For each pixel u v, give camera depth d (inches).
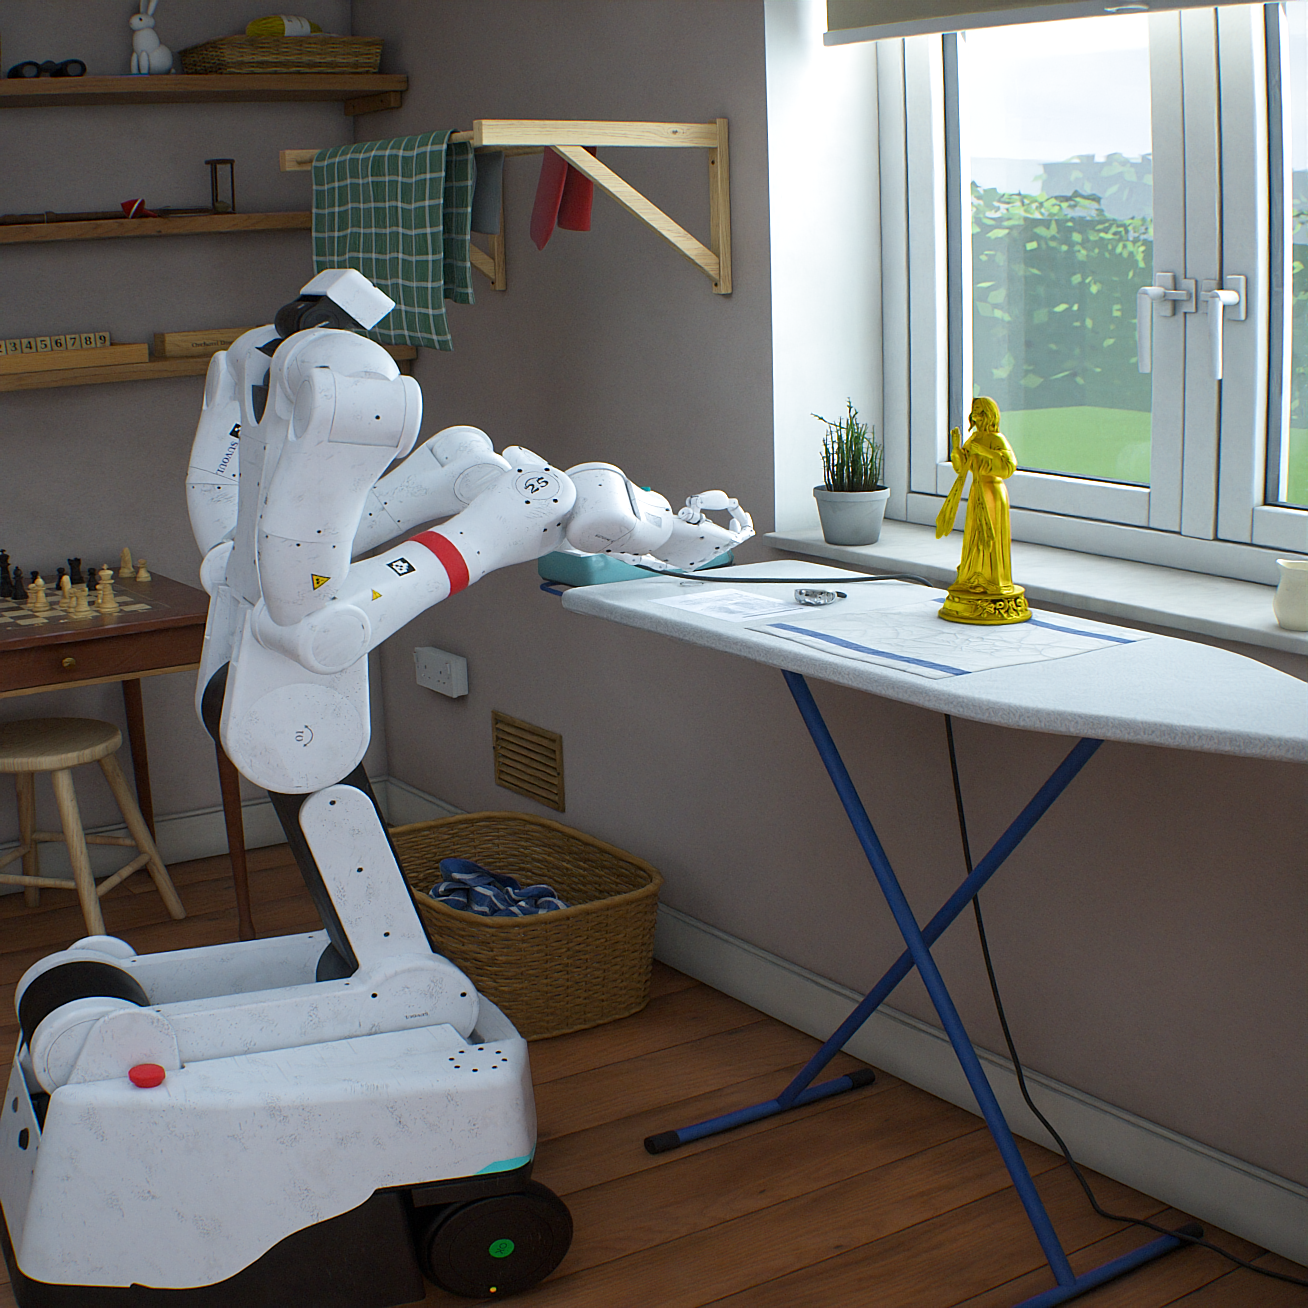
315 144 139.41
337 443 68.69
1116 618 86.95
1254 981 83.38
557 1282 84.30
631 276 114.05
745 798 114.47
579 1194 93.06
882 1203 91.25
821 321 105.66
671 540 82.89
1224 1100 85.95
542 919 109.06
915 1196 91.83
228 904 136.89
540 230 106.16
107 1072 77.38
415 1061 79.67
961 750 97.64
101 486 136.56
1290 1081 82.30
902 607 88.43
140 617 118.21
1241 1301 79.54
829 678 77.95
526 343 125.51
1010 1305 80.82
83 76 127.86
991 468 83.25
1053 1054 95.60
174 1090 76.49
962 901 86.30
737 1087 105.48
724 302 106.97
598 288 117.24
